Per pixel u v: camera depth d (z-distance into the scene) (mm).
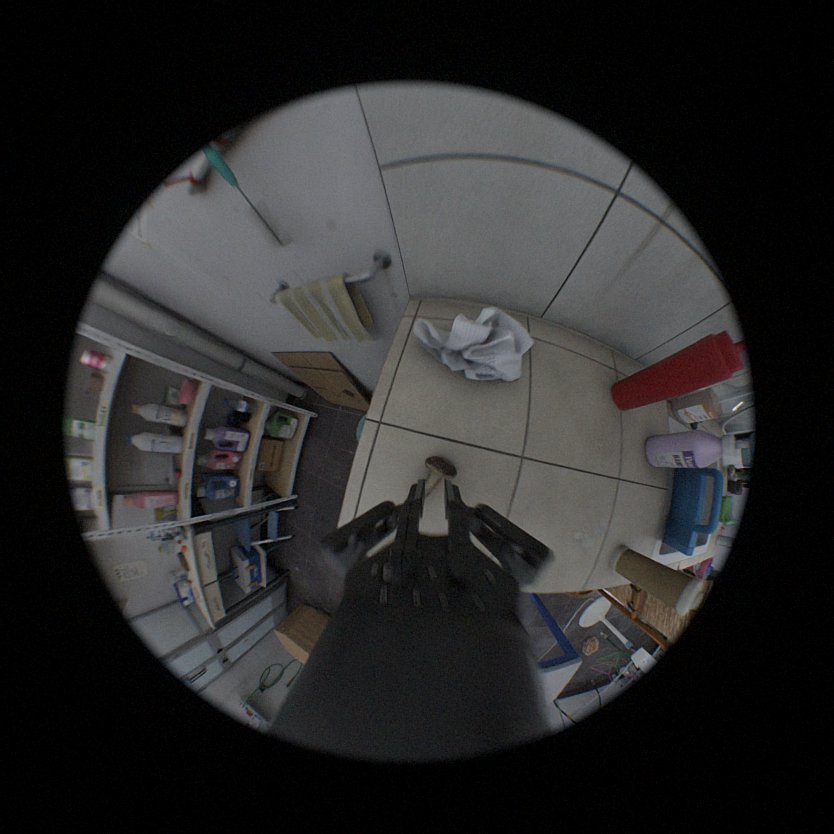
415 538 70
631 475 120
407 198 87
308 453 1190
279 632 479
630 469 123
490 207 78
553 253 95
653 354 103
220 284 200
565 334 184
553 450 162
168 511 307
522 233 91
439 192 75
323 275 220
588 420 156
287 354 644
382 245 158
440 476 166
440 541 73
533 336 194
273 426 907
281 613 782
